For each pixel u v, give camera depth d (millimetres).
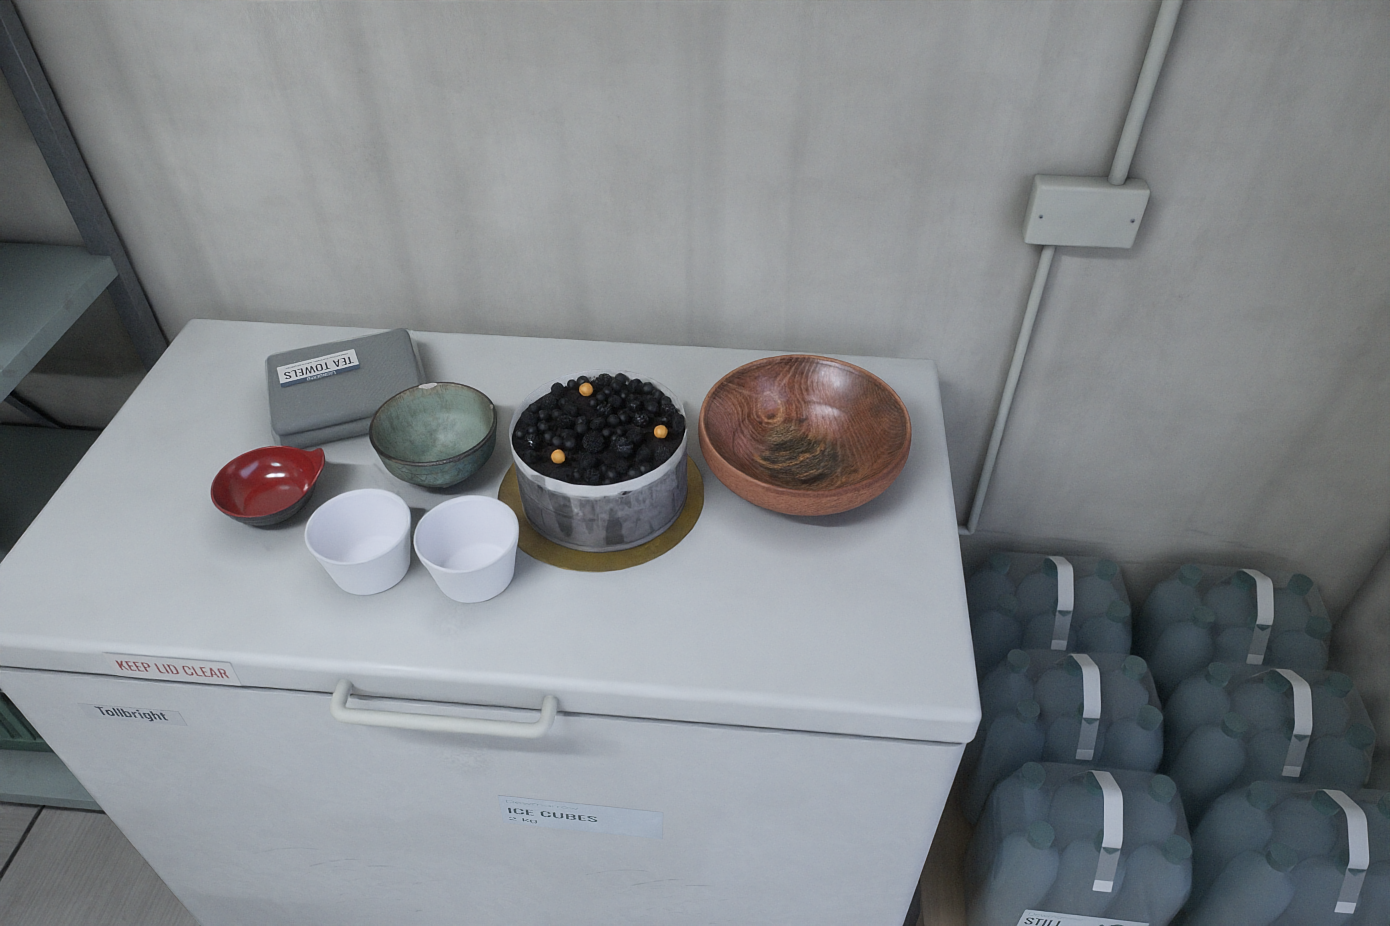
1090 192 1276
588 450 1133
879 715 1015
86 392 1737
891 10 1182
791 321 1500
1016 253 1388
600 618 1090
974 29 1188
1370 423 1532
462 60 1271
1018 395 1557
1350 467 1595
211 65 1306
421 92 1305
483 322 1554
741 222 1393
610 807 1207
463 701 1067
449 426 1268
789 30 1209
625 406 1206
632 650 1059
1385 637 1702
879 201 1352
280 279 1533
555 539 1163
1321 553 1733
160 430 1309
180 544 1167
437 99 1310
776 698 1019
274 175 1409
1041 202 1291
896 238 1388
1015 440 1620
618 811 1212
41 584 1124
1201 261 1370
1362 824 1326
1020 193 1326
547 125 1321
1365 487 1621
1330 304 1398
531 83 1283
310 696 1096
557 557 1151
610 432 1152
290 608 1099
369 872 1403
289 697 1101
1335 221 1313
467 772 1181
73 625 1083
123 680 1110
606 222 1413
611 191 1379
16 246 1501
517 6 1218
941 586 1122
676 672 1039
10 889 1721
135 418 1327
